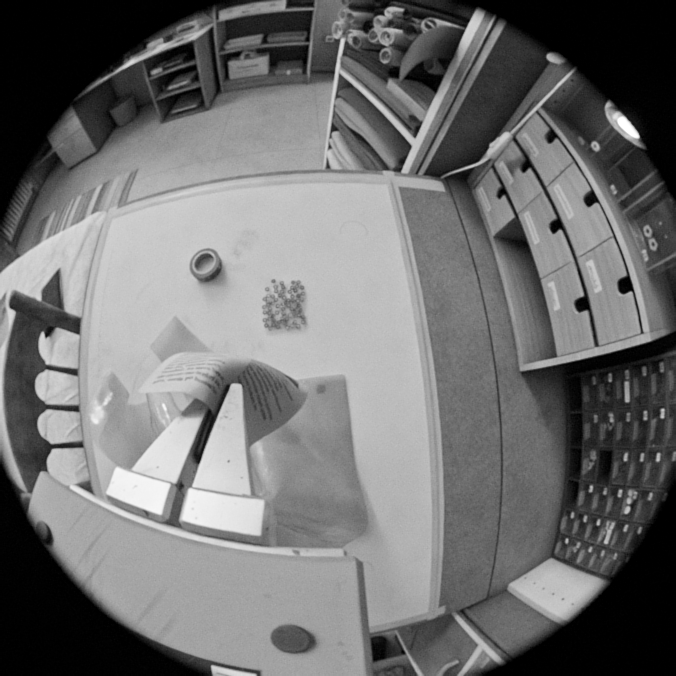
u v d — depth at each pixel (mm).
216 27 699
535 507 339
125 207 351
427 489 327
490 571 308
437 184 427
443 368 363
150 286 332
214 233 358
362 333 356
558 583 225
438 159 395
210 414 83
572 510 309
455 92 259
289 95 1438
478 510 329
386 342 357
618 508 215
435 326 372
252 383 115
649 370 196
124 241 338
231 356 110
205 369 89
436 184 427
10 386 172
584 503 301
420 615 279
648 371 197
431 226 405
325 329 351
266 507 54
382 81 397
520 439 358
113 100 1007
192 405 83
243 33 958
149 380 83
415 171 457
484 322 384
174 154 1235
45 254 553
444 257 396
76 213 1079
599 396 300
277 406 132
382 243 385
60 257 566
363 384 344
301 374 337
